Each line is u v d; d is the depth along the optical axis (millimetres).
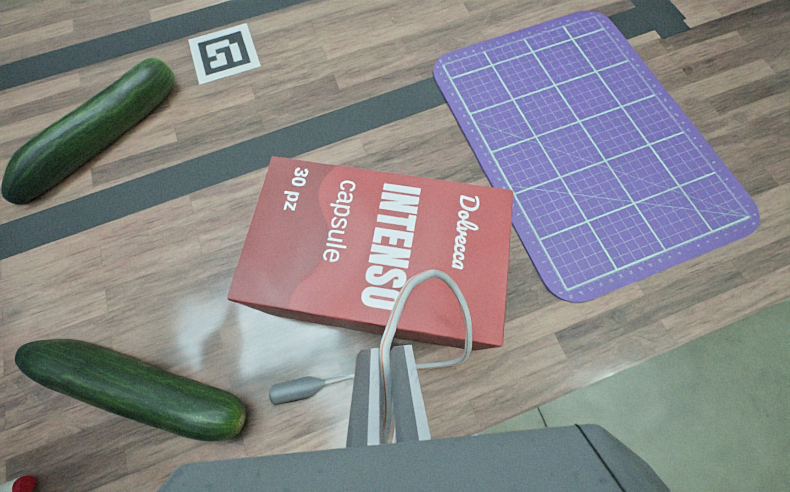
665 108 350
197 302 300
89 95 373
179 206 329
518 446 70
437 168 337
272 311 248
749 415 967
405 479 65
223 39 393
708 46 377
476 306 214
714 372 1004
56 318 298
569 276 298
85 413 274
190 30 399
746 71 366
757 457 935
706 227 309
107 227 324
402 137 349
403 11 402
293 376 280
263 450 264
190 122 359
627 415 973
